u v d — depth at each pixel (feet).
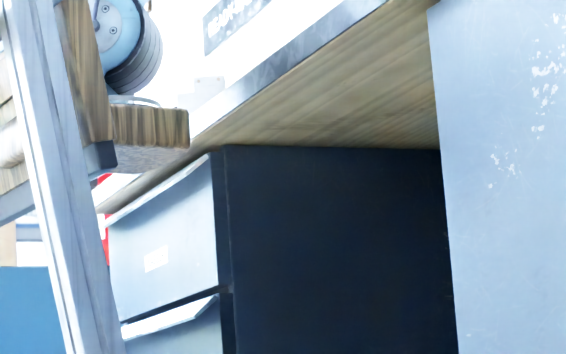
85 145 4.606
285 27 10.441
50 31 4.561
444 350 5.866
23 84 4.507
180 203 5.980
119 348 4.453
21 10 4.519
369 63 4.558
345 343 5.682
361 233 5.824
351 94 4.965
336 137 5.678
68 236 4.441
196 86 6.074
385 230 5.875
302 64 4.514
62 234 4.431
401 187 5.953
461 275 3.699
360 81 4.787
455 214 3.735
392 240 5.878
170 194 6.115
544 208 3.324
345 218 5.809
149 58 5.263
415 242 5.922
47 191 4.452
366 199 5.870
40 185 4.524
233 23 11.470
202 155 5.842
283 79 4.685
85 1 4.650
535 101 3.367
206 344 5.641
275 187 5.707
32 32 4.524
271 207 5.680
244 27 11.264
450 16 3.772
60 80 4.544
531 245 3.376
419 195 5.981
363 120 5.399
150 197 6.050
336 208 5.802
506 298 3.481
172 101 13.044
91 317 4.423
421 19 4.098
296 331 5.604
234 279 5.543
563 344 3.234
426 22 4.132
